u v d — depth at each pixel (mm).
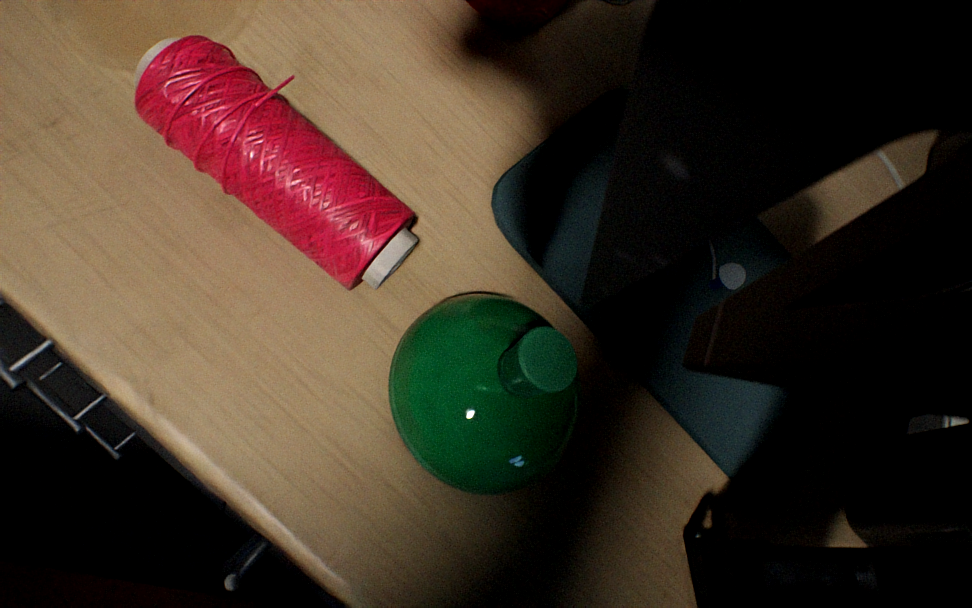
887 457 200
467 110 191
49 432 808
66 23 142
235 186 131
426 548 135
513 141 195
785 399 205
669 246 60
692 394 186
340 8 183
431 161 177
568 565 149
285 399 133
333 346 143
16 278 118
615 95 225
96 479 813
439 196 173
